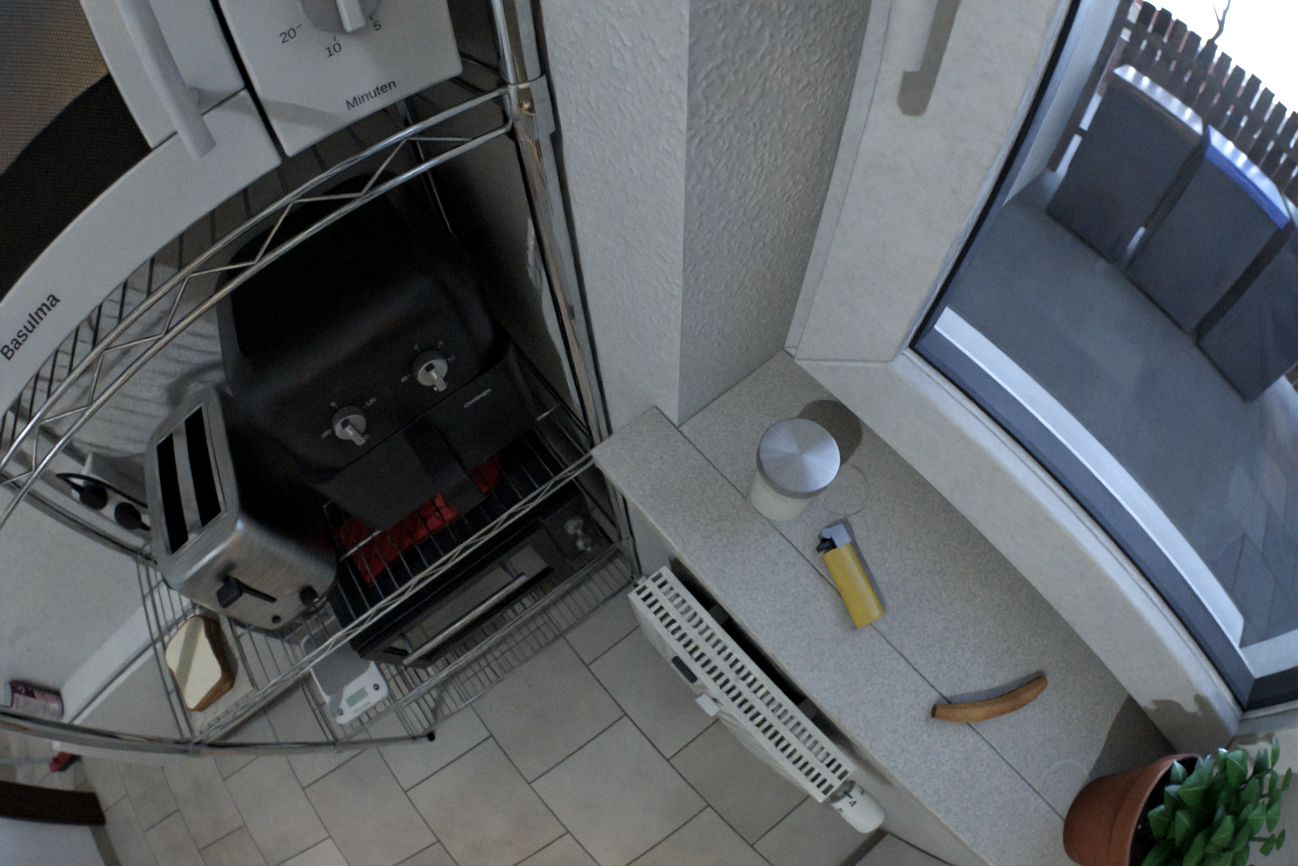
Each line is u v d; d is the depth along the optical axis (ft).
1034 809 0.824
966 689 1.019
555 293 1.293
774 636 1.117
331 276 1.245
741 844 3.400
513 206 1.421
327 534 1.804
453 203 2.018
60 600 1.437
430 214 1.430
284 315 1.175
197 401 1.497
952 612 1.124
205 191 0.550
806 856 3.303
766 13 0.570
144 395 1.524
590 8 0.620
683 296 0.969
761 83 0.675
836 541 1.195
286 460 1.820
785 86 0.711
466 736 3.871
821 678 1.061
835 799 1.819
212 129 0.495
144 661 1.893
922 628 1.109
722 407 1.437
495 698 4.075
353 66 0.599
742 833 3.455
